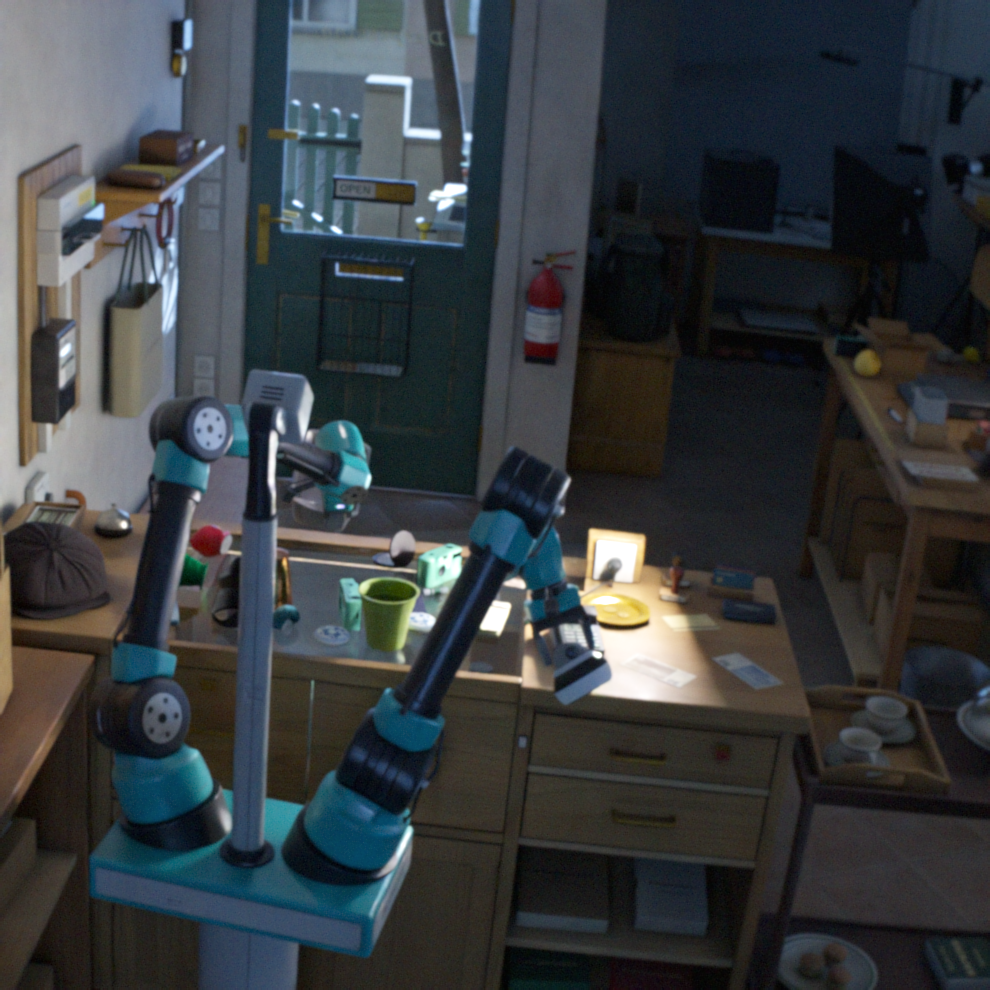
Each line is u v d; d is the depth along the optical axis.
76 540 3.367
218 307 6.496
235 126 6.192
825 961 3.636
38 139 3.711
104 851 2.706
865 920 4.041
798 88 8.680
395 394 6.529
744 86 8.729
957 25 8.514
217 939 2.745
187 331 6.554
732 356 8.849
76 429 4.341
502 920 3.323
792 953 3.677
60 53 3.796
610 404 6.887
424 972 3.396
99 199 4.175
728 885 3.490
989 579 5.555
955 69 8.610
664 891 3.466
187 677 3.222
